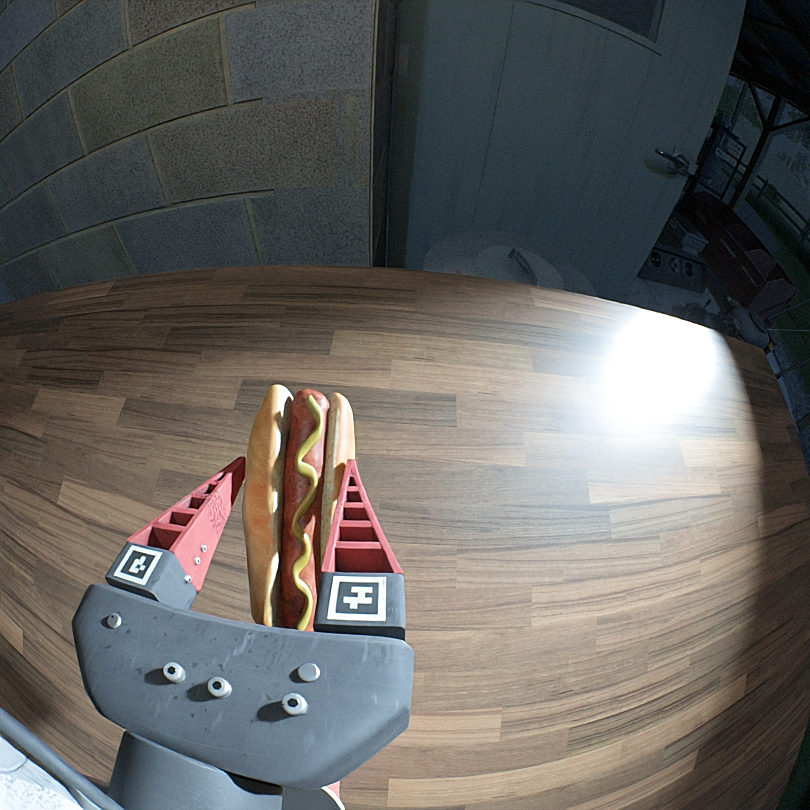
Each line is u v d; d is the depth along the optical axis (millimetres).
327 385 362
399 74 633
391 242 1143
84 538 247
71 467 284
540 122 706
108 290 437
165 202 568
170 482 295
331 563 119
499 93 653
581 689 214
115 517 267
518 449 338
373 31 316
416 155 856
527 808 143
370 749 63
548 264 820
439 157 856
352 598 103
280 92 404
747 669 183
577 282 814
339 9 275
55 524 245
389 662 78
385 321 412
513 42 508
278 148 503
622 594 262
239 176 545
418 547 286
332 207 625
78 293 438
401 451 330
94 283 450
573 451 339
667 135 606
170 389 348
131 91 316
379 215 824
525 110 684
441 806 152
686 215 2095
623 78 507
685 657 215
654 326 455
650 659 222
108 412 326
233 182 555
